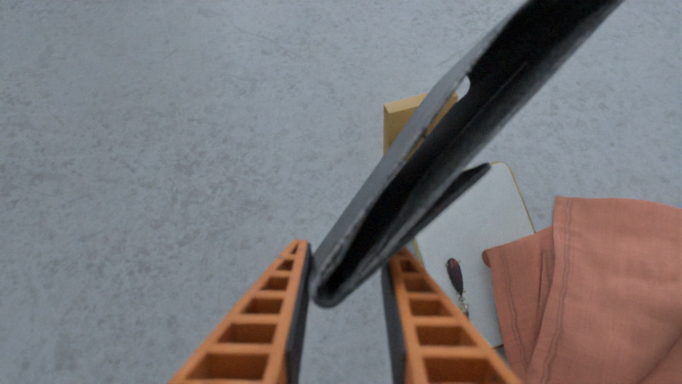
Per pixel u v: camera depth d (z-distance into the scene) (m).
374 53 0.389
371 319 0.284
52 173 0.336
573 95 0.366
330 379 0.268
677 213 0.290
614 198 0.304
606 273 0.281
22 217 0.319
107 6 0.419
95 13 0.415
